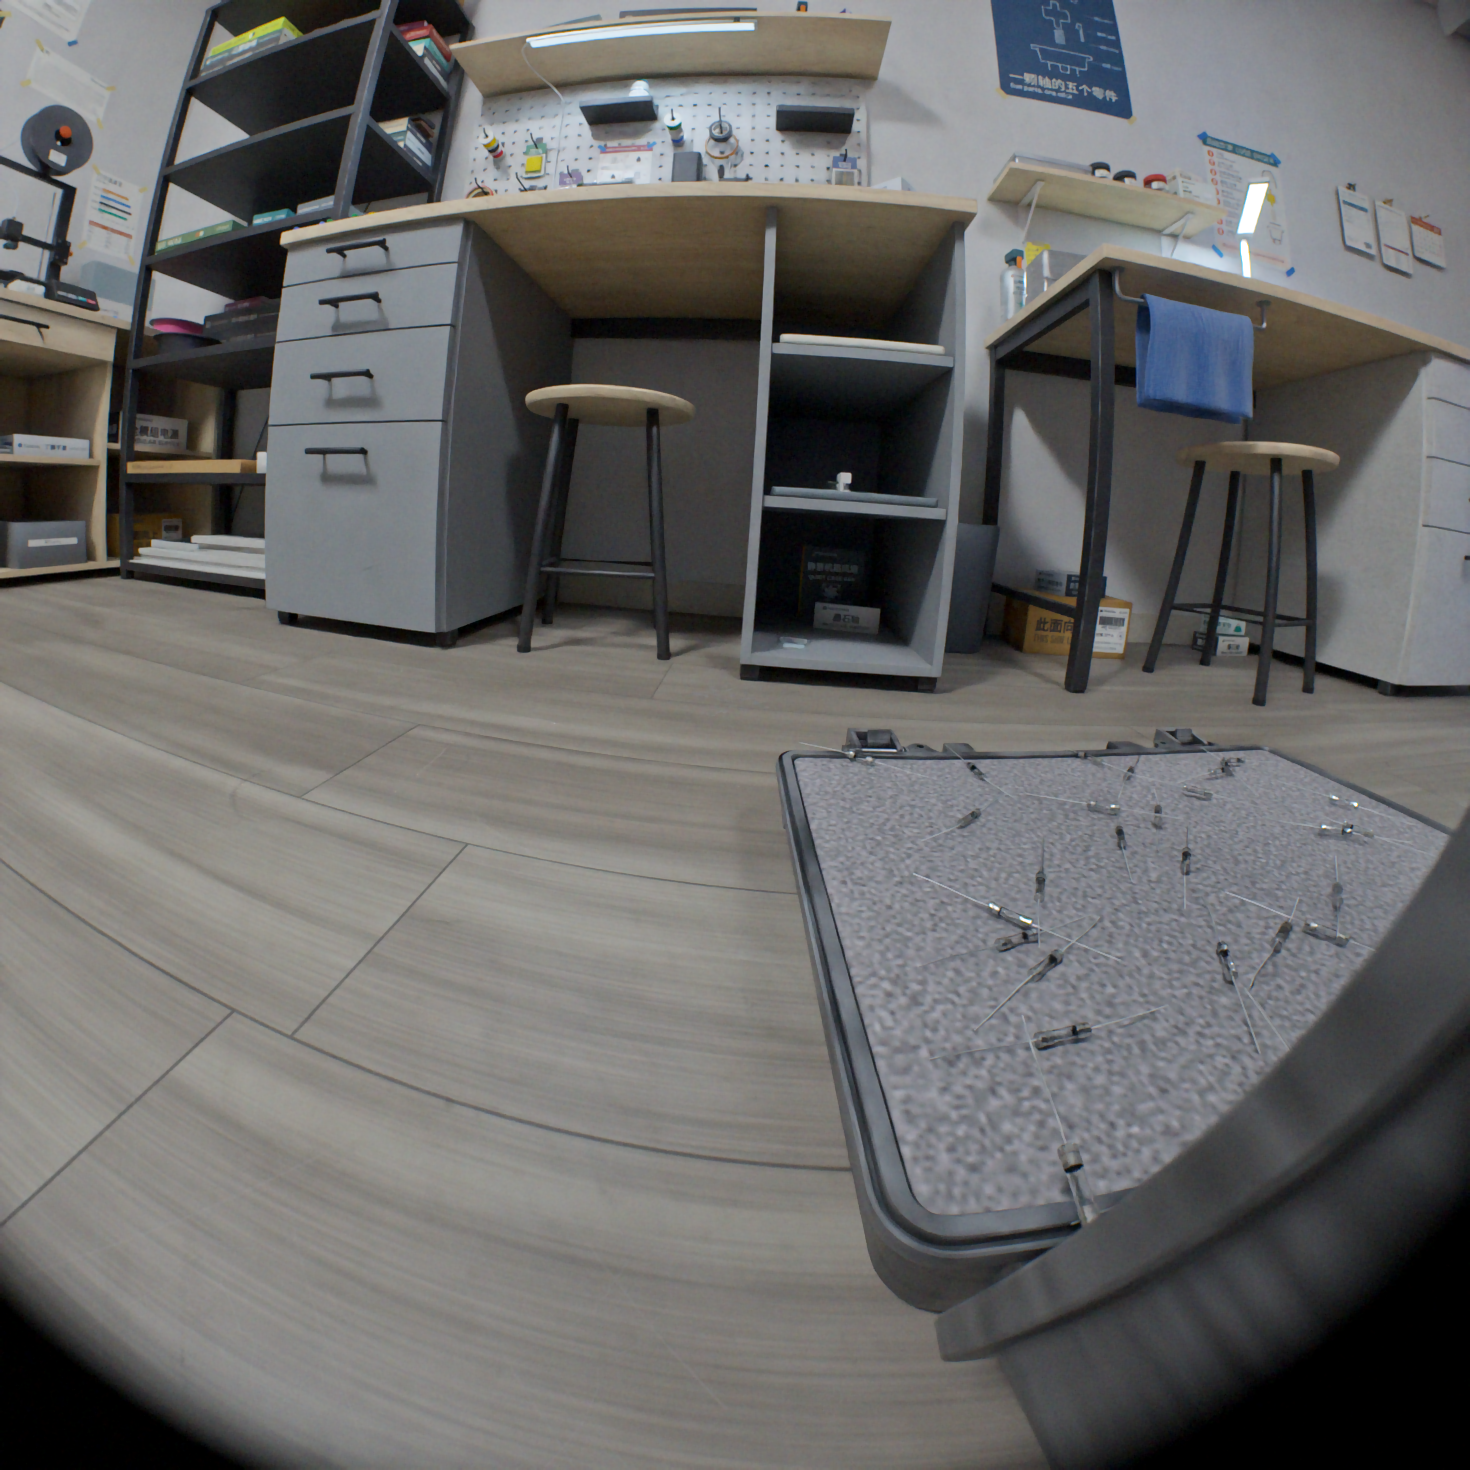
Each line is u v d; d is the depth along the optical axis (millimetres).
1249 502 1167
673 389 1378
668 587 1409
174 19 1287
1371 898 178
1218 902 207
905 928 220
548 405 957
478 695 697
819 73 1237
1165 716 695
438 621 887
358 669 744
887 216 759
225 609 1010
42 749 359
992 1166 107
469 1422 65
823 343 786
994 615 1311
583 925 304
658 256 977
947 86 1208
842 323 1265
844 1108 135
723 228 854
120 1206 91
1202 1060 125
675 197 763
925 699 788
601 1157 161
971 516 1311
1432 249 983
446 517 878
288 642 834
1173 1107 111
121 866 260
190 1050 163
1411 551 694
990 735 644
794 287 1080
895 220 767
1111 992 166
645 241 917
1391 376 723
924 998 177
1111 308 758
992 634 1317
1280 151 1069
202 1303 74
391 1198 130
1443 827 213
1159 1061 130
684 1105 189
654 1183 152
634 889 345
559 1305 104
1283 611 1034
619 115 1276
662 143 1323
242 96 1160
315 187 1301
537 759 531
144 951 205
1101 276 755
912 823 314
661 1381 83
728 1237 131
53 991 159
